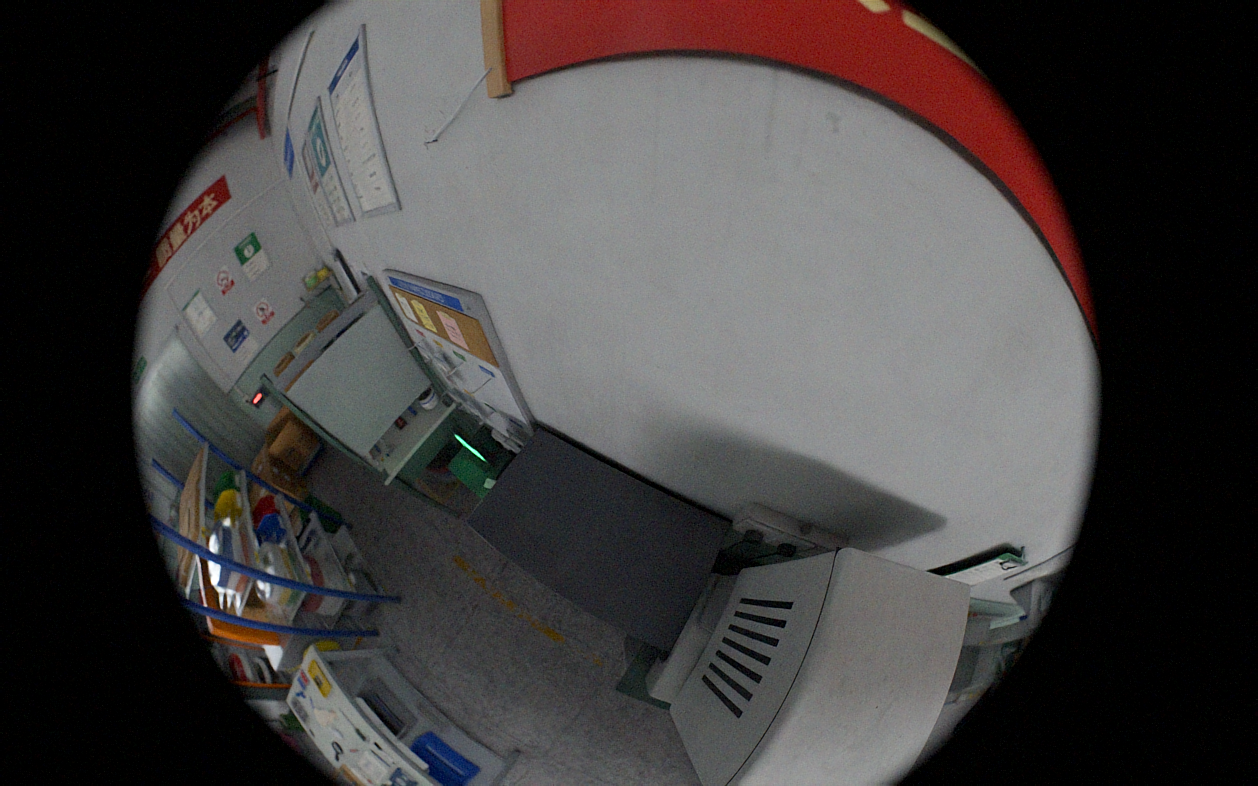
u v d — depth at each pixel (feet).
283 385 1.630
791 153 0.402
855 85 0.184
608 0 0.194
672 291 0.883
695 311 0.894
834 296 0.589
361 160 0.986
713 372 1.048
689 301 0.877
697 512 1.985
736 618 1.266
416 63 0.412
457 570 4.718
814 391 0.837
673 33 0.244
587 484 2.153
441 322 1.953
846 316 0.602
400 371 3.273
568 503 2.050
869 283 0.500
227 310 2.463
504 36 0.316
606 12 0.227
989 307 0.255
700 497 1.990
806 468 1.131
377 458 3.666
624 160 0.615
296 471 5.566
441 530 5.268
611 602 1.573
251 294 3.252
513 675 3.353
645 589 1.630
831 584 0.715
